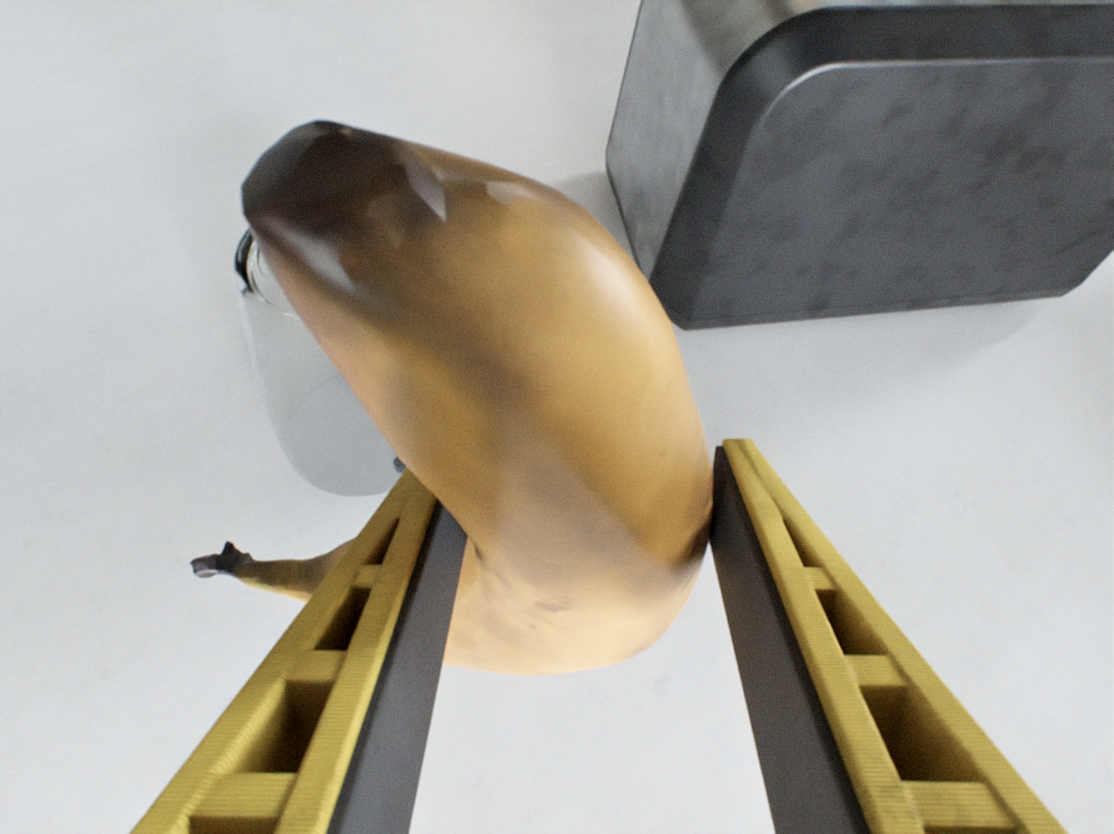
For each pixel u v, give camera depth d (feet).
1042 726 1.099
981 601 1.189
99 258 1.341
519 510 0.206
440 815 0.958
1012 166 1.142
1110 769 1.078
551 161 1.595
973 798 0.166
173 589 1.065
